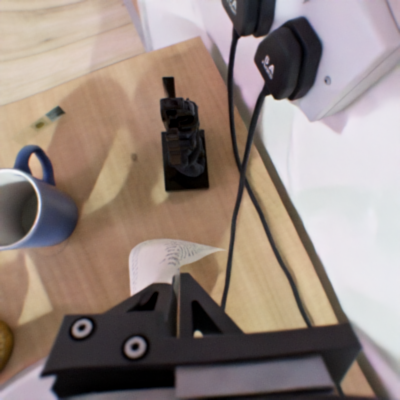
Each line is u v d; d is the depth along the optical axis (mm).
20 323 314
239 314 332
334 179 263
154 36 853
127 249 336
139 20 1228
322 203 303
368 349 332
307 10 157
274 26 194
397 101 163
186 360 68
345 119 214
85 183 346
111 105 365
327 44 154
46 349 311
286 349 70
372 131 192
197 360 68
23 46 1172
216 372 68
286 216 356
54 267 327
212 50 428
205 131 368
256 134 401
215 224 348
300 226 386
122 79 373
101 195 345
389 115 172
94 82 369
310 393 66
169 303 97
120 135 359
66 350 70
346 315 355
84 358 68
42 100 360
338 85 160
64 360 68
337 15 139
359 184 230
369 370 356
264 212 355
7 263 323
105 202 344
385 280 245
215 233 346
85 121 359
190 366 69
